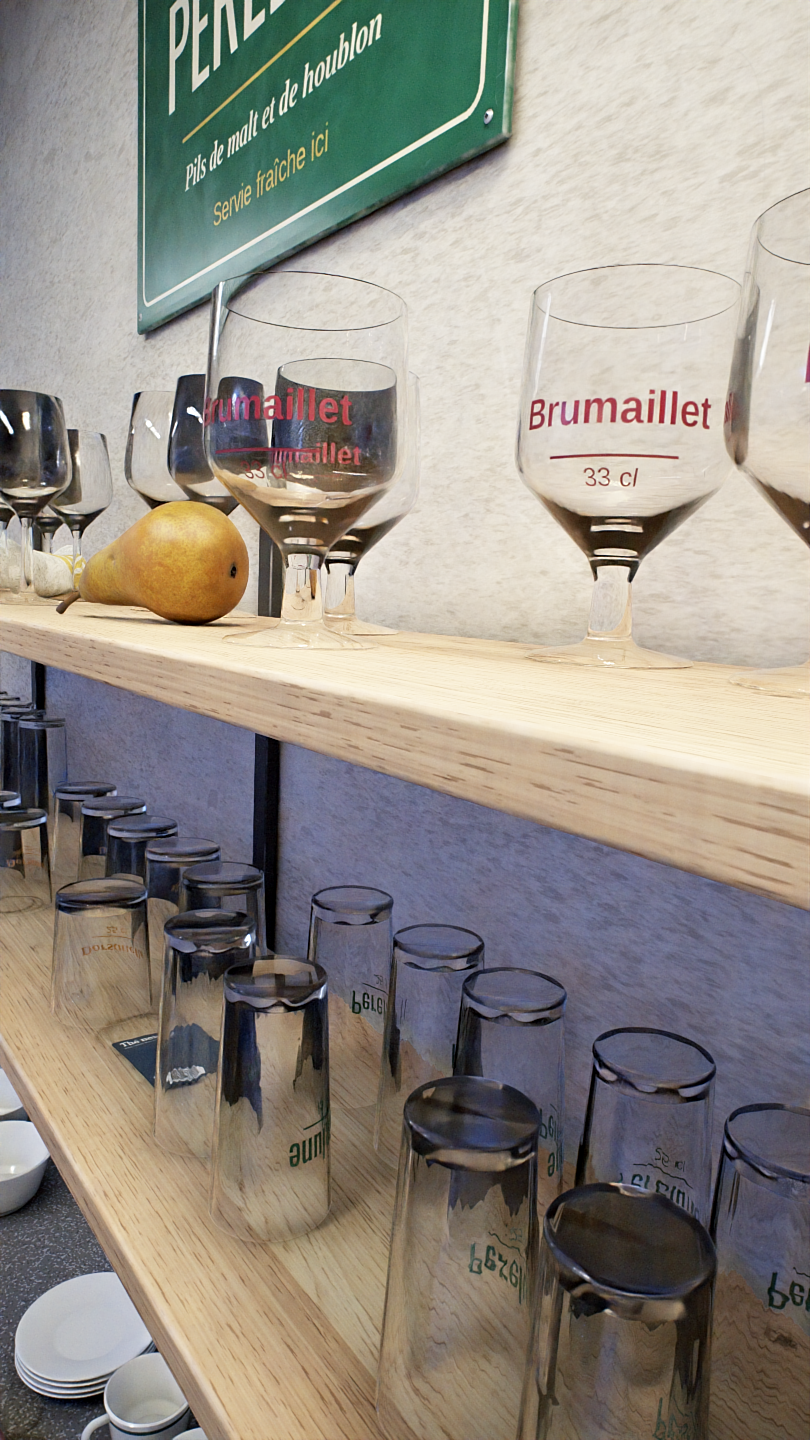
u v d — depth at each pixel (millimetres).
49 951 797
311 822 785
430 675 306
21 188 1388
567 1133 556
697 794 166
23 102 1357
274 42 747
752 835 158
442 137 586
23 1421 890
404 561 659
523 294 549
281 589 800
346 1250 453
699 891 470
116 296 1092
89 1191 490
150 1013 691
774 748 181
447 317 607
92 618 613
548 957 561
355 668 320
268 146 764
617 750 181
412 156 611
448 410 611
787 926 432
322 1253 450
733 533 444
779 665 428
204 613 568
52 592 998
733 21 430
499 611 581
